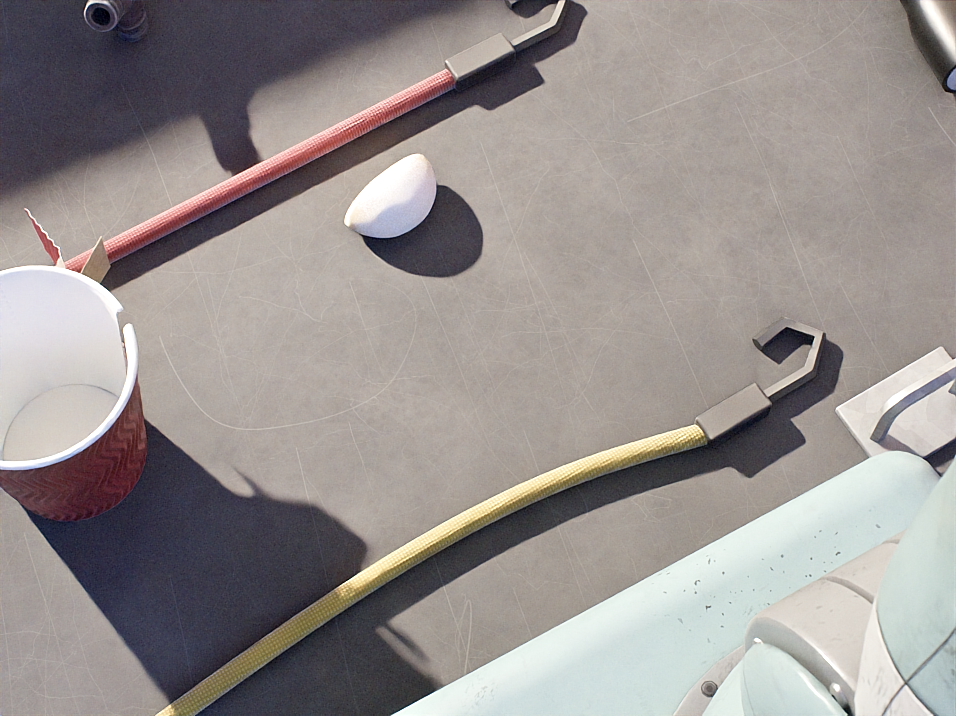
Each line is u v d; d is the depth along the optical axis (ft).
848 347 2.709
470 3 2.971
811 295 2.746
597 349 2.707
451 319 2.727
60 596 2.543
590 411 2.664
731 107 2.887
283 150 2.852
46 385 2.641
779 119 2.878
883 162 2.845
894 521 2.122
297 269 2.762
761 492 2.611
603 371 2.691
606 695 2.033
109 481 2.495
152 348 2.706
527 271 2.762
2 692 2.485
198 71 2.914
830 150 2.854
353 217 2.738
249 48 2.933
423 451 2.637
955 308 2.737
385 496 2.607
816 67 2.920
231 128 2.868
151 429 2.650
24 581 2.552
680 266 2.766
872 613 1.239
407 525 2.589
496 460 2.631
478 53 2.882
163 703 2.479
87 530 2.584
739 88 2.902
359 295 2.744
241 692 2.486
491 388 2.679
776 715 1.441
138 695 2.484
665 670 2.046
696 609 2.076
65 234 2.787
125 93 2.896
